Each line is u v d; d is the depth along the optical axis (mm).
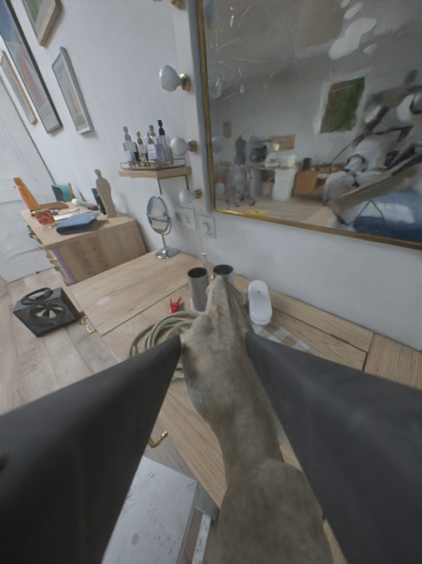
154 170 576
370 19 264
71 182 1747
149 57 549
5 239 2081
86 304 628
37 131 1725
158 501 325
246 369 96
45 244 850
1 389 1162
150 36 515
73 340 1449
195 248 854
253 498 51
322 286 516
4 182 1935
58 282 2173
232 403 78
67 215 1292
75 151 1307
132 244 1147
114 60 650
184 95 497
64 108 1104
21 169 1986
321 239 459
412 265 365
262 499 51
